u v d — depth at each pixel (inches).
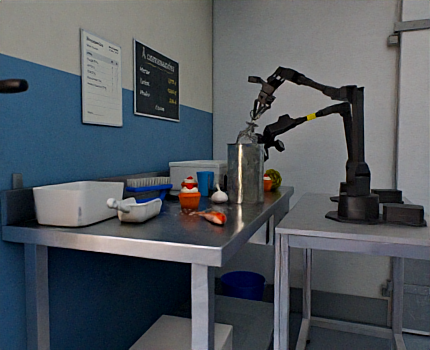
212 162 64.50
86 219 34.36
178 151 73.88
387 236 36.80
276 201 51.40
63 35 42.52
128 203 38.84
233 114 91.38
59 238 32.52
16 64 36.42
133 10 56.79
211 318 29.81
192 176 63.02
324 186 84.61
